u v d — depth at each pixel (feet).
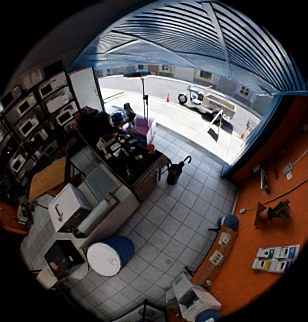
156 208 5.591
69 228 1.946
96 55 2.961
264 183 3.063
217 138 9.698
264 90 2.315
